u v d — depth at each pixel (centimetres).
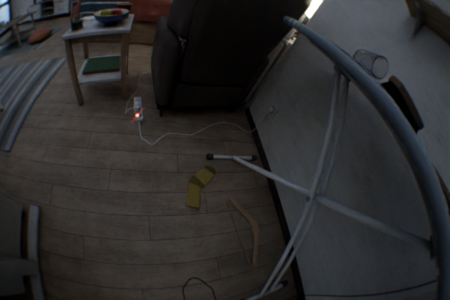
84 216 50.5
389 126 24.7
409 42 27.0
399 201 35.0
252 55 82.6
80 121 73.7
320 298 52.4
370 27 42.0
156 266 54.5
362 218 31.0
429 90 24.2
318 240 66.8
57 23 111.5
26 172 37.8
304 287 64.8
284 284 66.6
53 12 100.9
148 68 129.2
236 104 129.8
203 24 54.5
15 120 39.9
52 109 64.5
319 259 62.8
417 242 14.4
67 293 22.0
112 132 81.9
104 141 76.4
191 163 94.9
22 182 33.6
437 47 15.5
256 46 76.1
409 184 32.4
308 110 82.7
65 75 82.1
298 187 55.2
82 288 29.1
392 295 20.7
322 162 43.8
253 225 85.8
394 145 40.0
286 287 68.2
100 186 62.9
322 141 73.6
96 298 30.0
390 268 28.6
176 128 104.8
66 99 74.3
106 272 41.3
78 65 94.1
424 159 11.1
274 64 112.2
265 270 72.1
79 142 67.5
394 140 40.0
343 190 60.0
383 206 41.0
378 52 42.1
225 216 84.2
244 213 88.3
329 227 62.9
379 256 35.6
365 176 51.0
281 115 103.4
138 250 55.3
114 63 85.2
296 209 84.9
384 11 32.1
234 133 124.8
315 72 77.0
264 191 104.8
